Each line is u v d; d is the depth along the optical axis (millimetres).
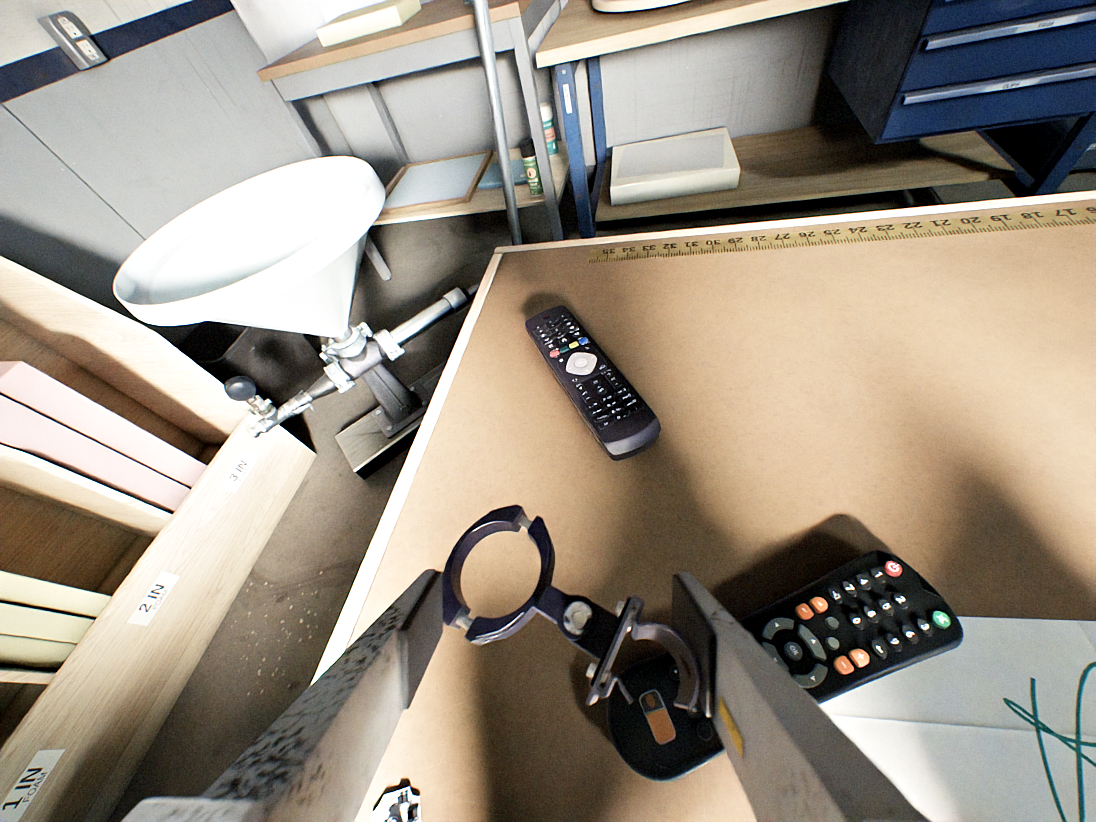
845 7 1548
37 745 836
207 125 1583
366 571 335
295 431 1609
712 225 1850
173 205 1478
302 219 1114
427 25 1273
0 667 821
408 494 370
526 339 463
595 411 353
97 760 927
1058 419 293
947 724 213
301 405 1193
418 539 341
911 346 354
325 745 70
